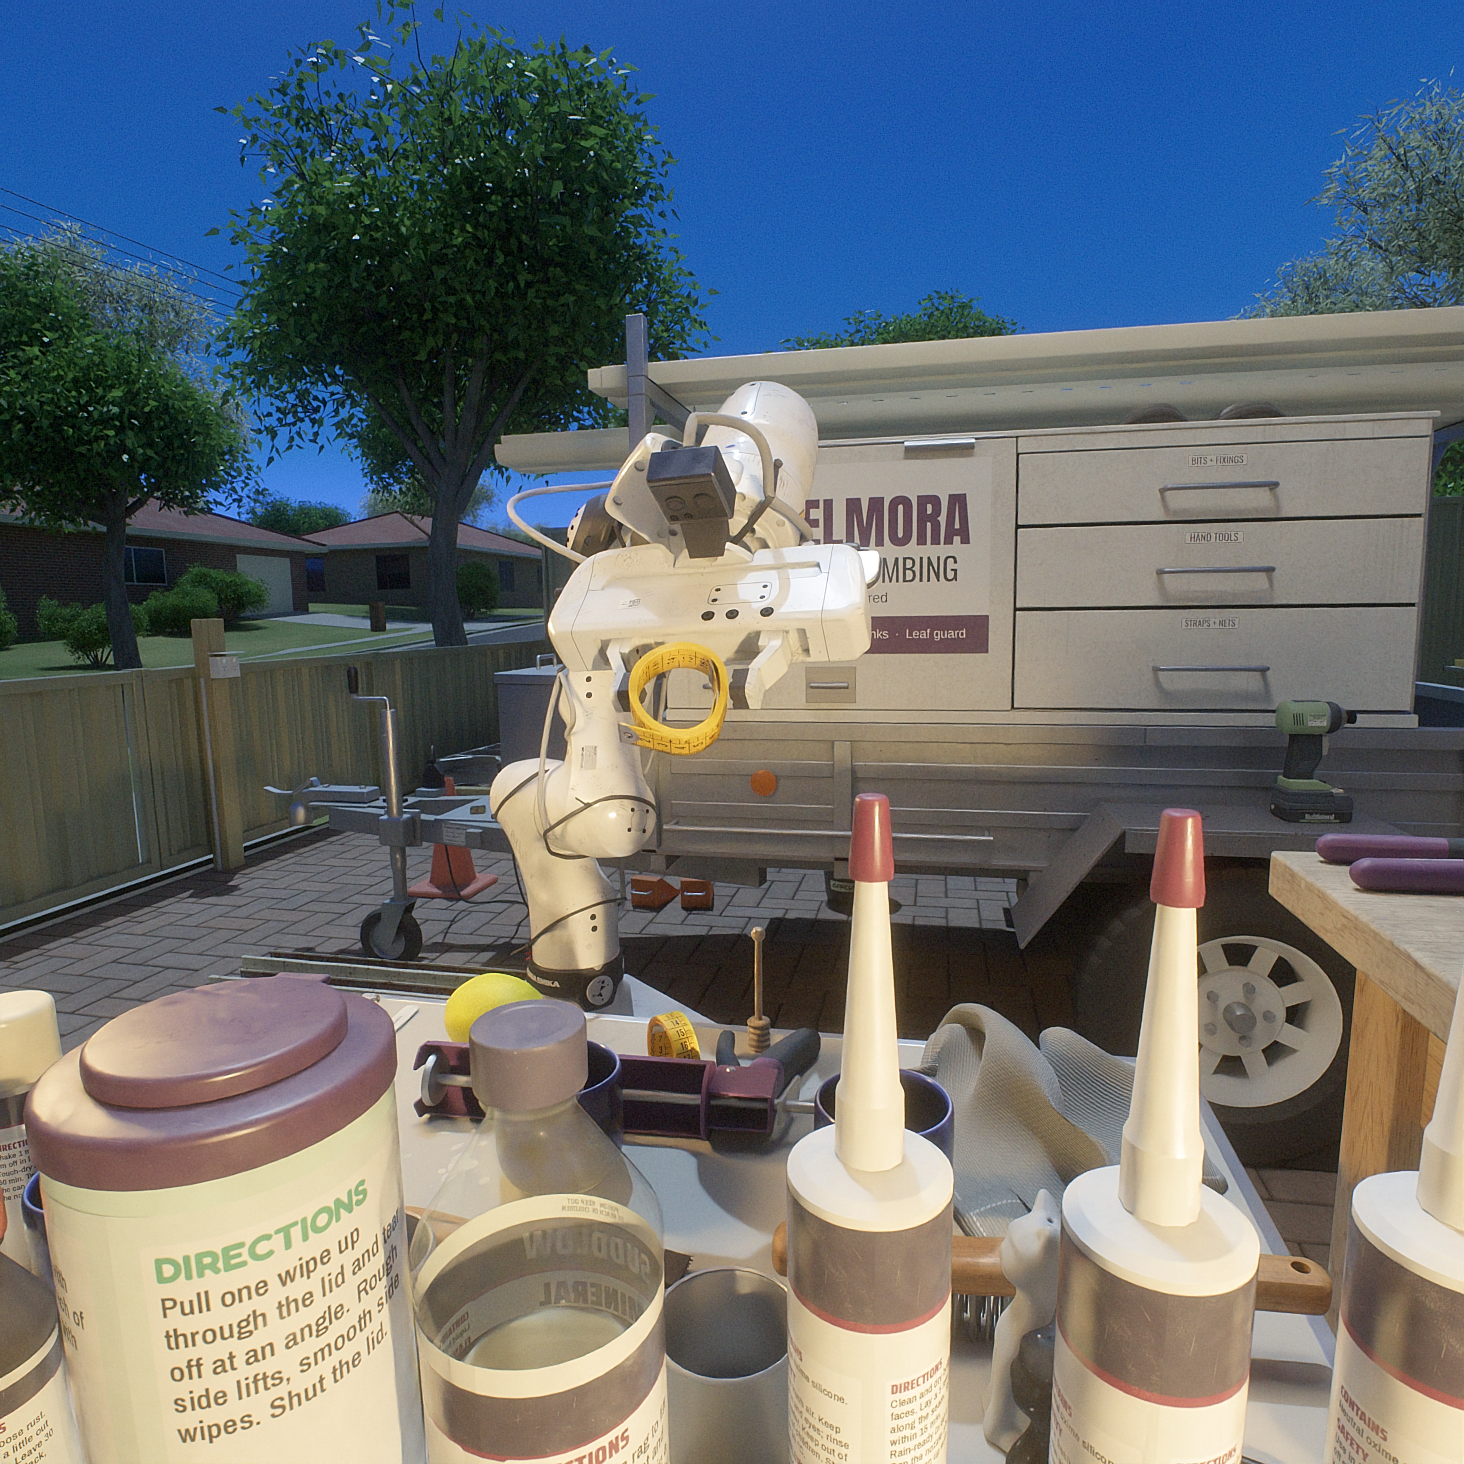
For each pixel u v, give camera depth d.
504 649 6.712
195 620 3.818
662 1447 0.302
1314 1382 0.433
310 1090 0.303
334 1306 0.311
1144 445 1.768
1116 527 1.795
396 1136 0.351
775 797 2.049
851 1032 0.262
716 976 2.715
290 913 3.350
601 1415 0.273
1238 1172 0.601
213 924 3.234
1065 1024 2.354
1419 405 2.361
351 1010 0.363
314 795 2.992
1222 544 1.757
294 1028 0.325
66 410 14.318
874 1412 0.256
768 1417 0.378
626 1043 0.804
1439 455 2.672
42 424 14.190
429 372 11.252
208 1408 0.289
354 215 8.648
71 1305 0.290
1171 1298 0.222
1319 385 2.271
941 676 1.907
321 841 4.446
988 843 1.894
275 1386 0.298
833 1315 0.256
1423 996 0.498
